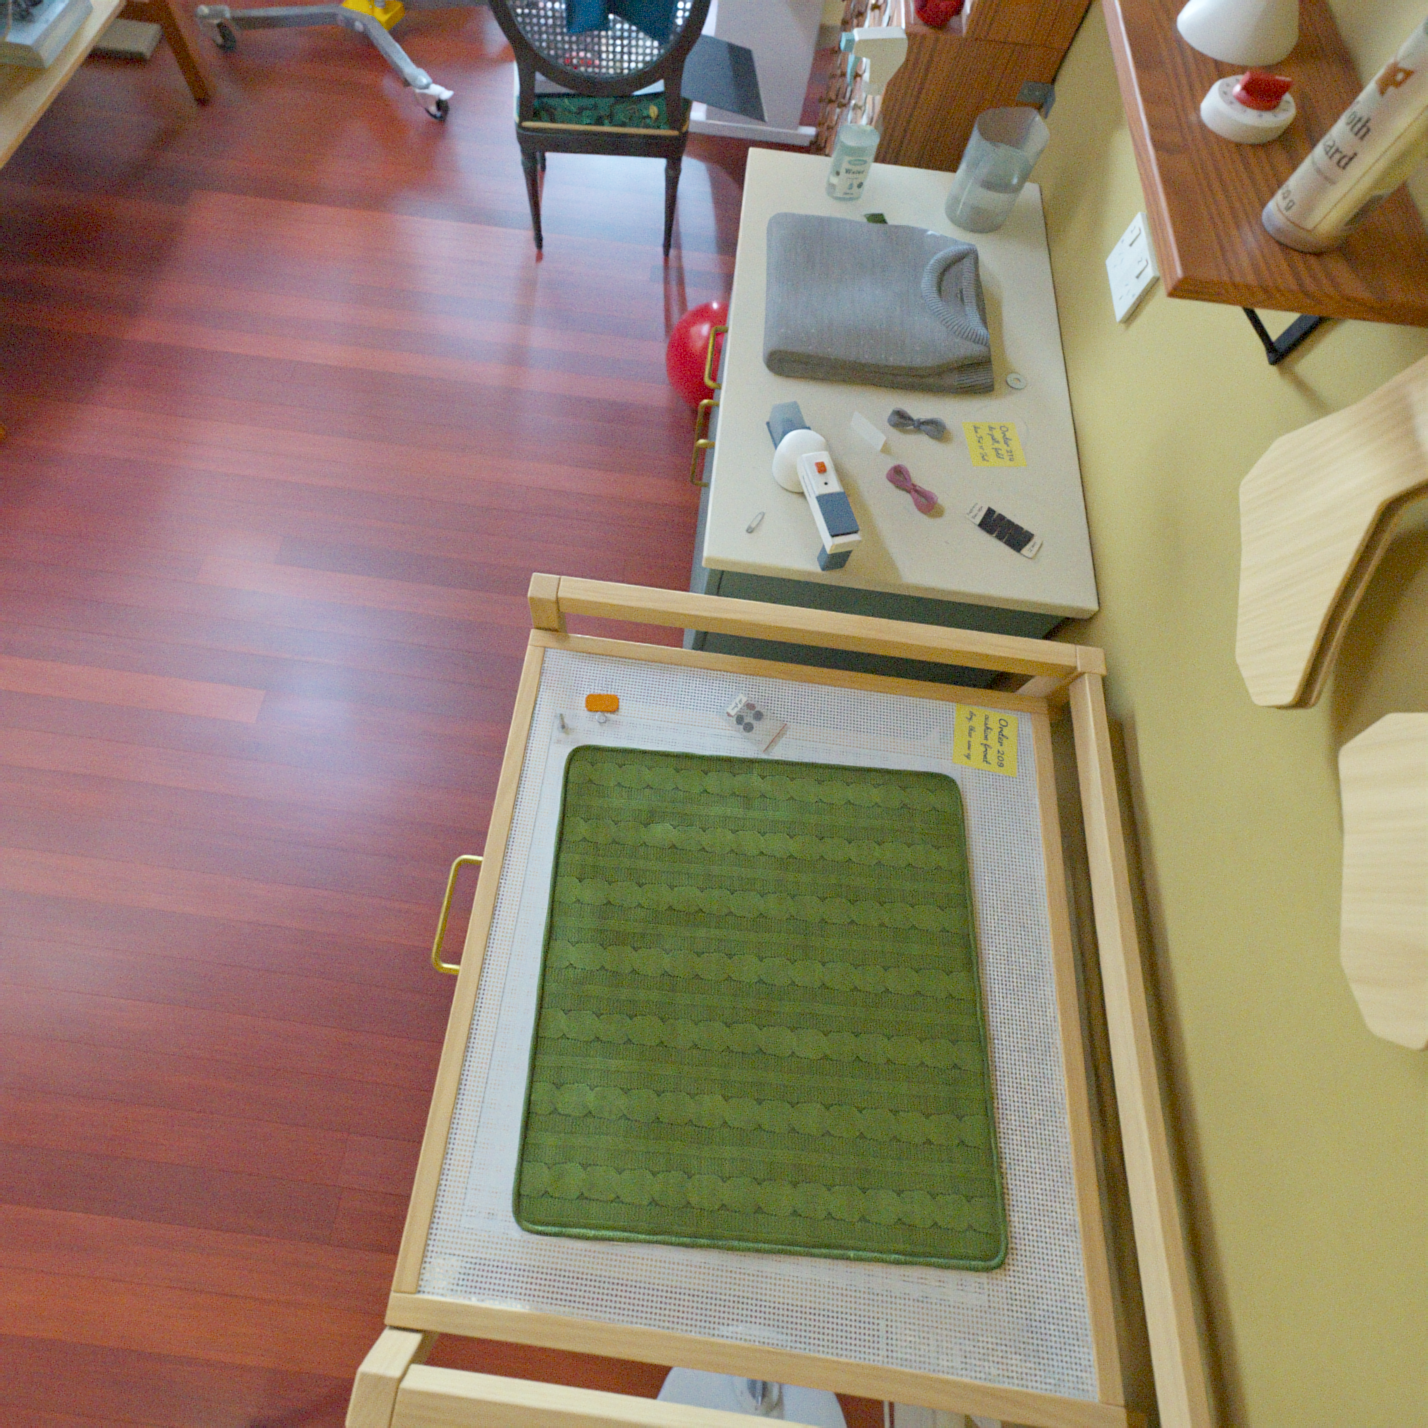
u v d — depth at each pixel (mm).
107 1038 1434
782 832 890
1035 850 917
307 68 2706
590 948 829
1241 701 741
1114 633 962
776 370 1130
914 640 920
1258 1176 659
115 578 1833
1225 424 813
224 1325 1272
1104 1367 705
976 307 1150
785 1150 758
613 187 2508
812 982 825
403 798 1643
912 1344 707
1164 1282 674
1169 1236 684
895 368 1107
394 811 1631
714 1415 641
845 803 907
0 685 1710
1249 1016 686
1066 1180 765
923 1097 783
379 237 2362
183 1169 1356
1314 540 608
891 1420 1259
